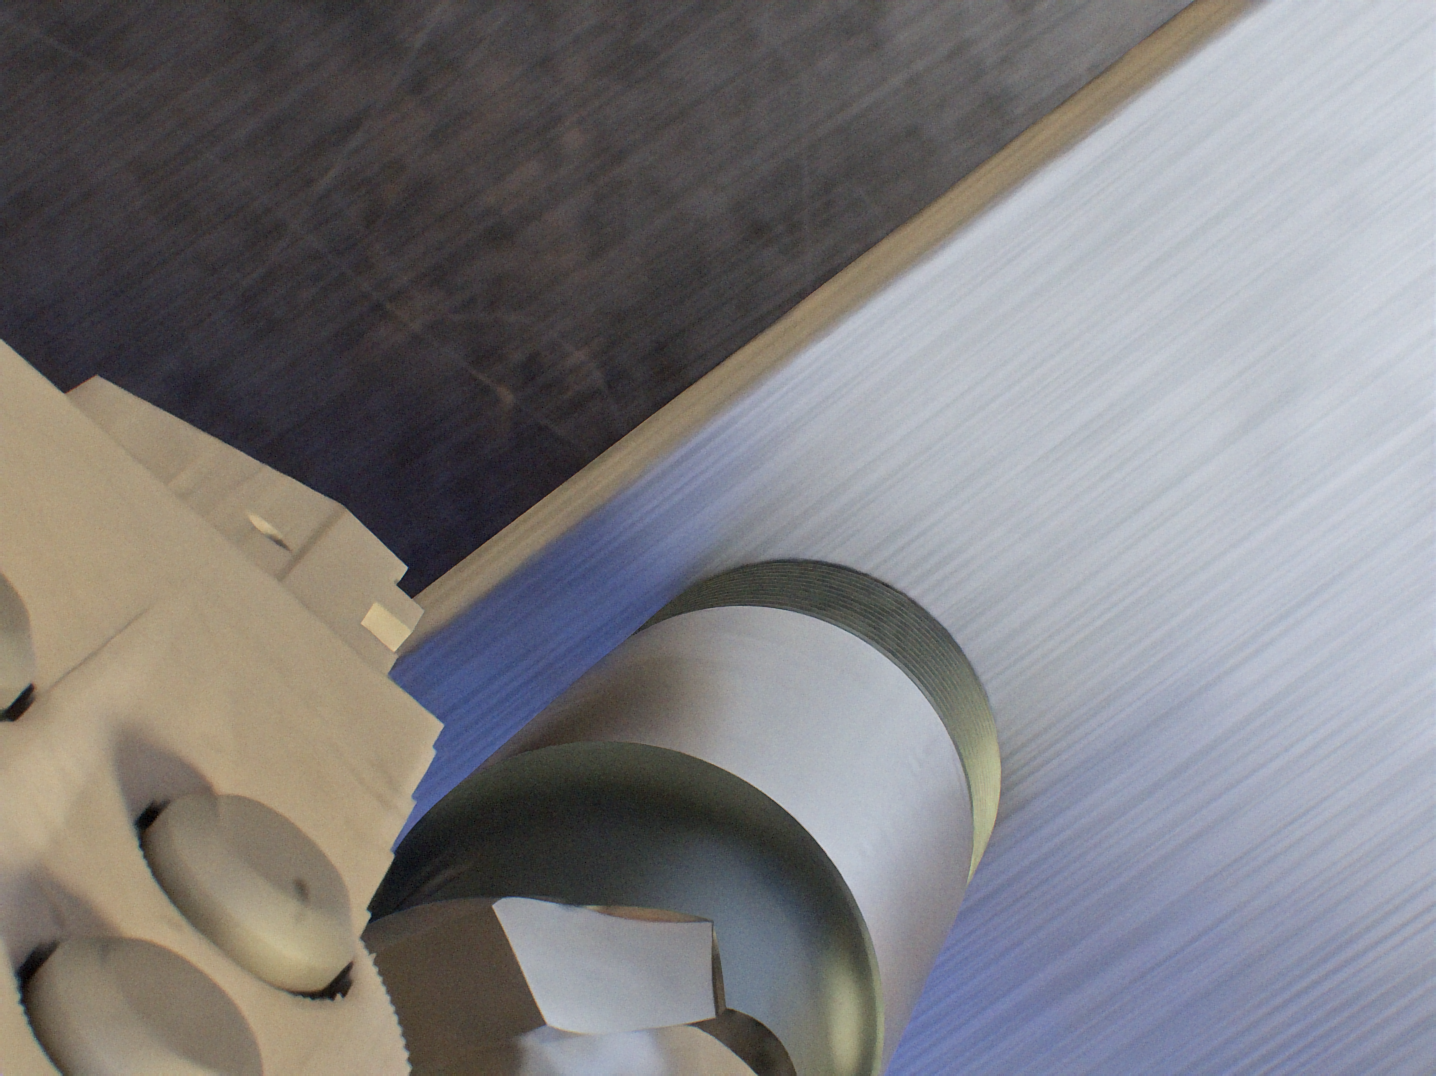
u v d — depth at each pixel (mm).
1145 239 211
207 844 83
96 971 74
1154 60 209
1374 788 214
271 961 83
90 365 224
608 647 221
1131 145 210
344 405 221
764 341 216
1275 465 212
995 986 219
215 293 222
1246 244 210
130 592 94
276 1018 81
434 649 222
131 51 220
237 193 221
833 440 216
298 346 221
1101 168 211
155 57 220
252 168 220
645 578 219
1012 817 218
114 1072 73
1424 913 214
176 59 220
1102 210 211
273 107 219
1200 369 212
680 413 217
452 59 217
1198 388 212
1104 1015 219
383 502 222
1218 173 210
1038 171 211
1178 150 210
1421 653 212
